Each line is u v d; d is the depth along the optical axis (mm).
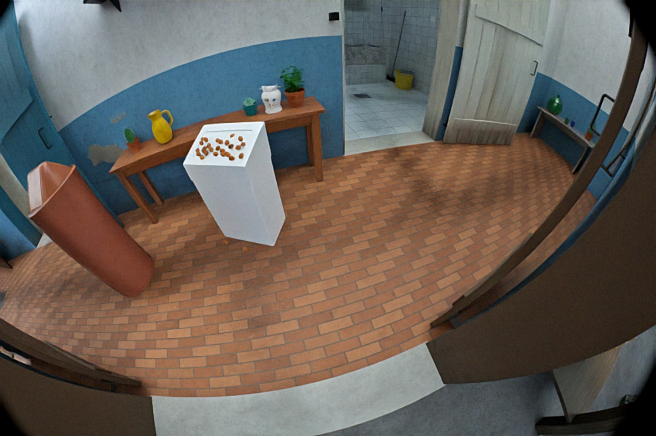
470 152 1682
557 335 201
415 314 844
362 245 1119
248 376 706
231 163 774
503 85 1290
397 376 672
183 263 1093
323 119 1424
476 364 436
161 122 951
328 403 625
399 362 711
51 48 394
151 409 527
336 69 1184
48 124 572
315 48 1059
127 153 1047
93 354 648
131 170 1000
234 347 791
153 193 1353
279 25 914
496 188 1345
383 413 575
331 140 1564
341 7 896
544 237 282
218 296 960
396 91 2851
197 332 830
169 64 873
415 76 2884
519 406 428
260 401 633
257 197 896
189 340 800
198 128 1099
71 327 719
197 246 1172
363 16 2686
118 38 628
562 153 1681
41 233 1343
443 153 1670
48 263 1050
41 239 1269
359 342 791
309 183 1481
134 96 906
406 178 1462
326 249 1119
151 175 1311
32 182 393
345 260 1067
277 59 1057
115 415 337
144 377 639
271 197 1039
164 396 595
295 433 541
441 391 594
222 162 784
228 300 946
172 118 1002
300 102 1125
